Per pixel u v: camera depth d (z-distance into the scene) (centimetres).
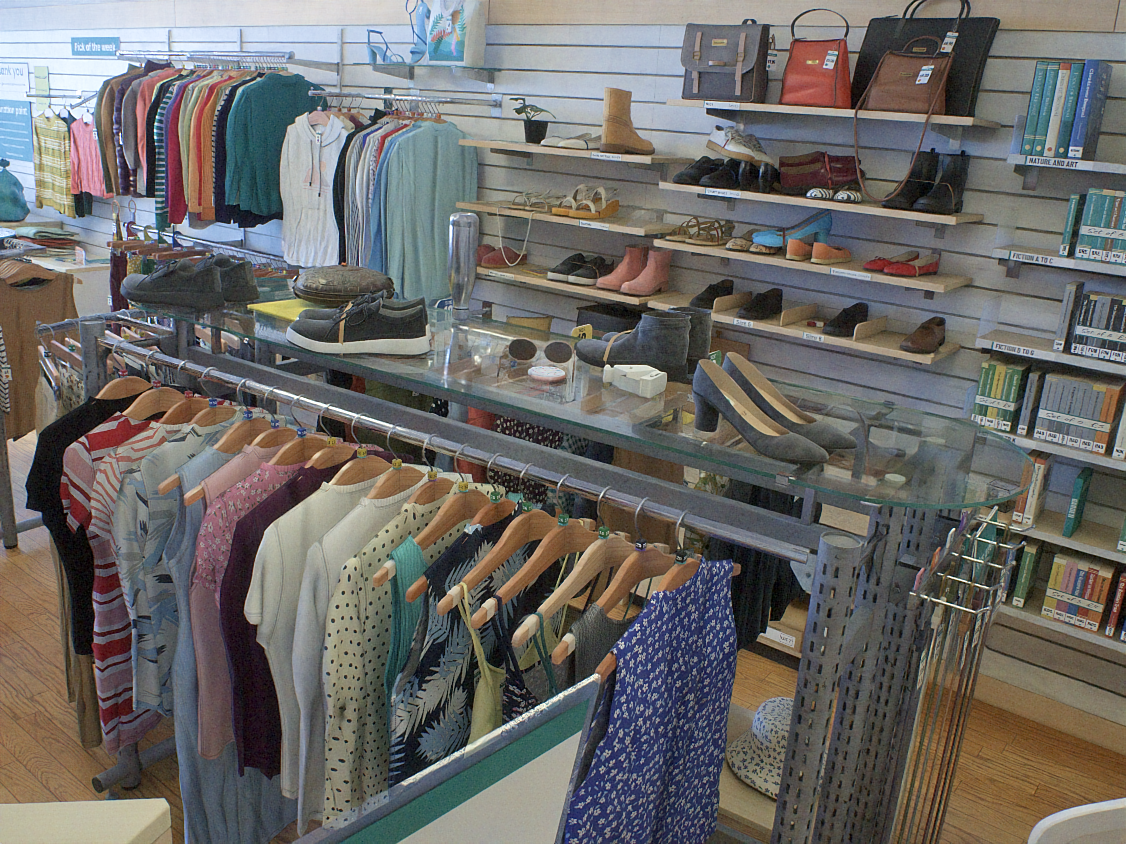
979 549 193.3
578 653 142.2
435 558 179.1
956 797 283.8
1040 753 307.1
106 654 218.4
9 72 679.9
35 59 654.1
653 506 148.6
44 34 640.4
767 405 166.7
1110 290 286.2
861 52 309.3
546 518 168.5
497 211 386.1
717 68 319.3
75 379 253.1
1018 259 279.9
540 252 416.4
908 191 296.1
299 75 455.9
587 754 141.9
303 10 476.7
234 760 216.0
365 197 394.9
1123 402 289.8
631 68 371.7
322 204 434.7
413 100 400.1
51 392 241.4
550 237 411.5
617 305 375.7
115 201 572.7
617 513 227.2
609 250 394.4
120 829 62.7
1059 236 291.9
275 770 193.7
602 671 135.0
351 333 198.8
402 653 165.0
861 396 340.9
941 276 306.1
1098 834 271.0
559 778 31.4
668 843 168.7
